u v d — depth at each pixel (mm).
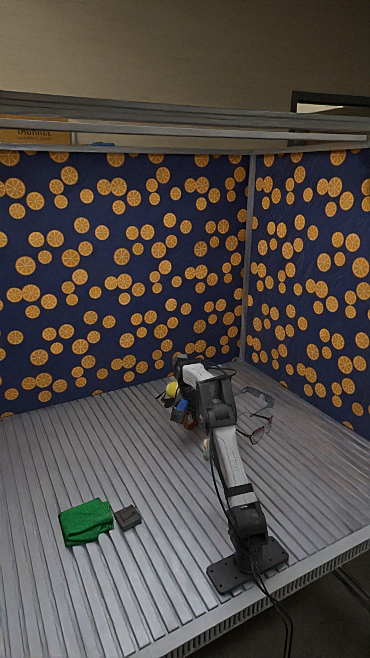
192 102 2289
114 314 1668
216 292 1869
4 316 1472
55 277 1511
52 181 1403
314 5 2429
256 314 1905
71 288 1551
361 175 1297
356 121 661
